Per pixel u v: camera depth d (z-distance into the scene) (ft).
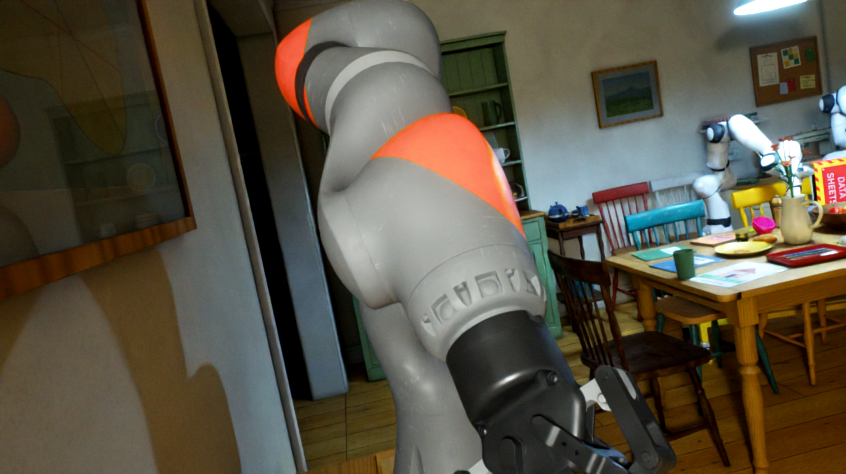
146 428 1.987
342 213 1.489
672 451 1.055
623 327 13.338
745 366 6.855
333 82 2.071
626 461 1.100
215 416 2.806
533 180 14.669
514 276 1.317
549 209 14.048
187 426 2.392
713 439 8.188
